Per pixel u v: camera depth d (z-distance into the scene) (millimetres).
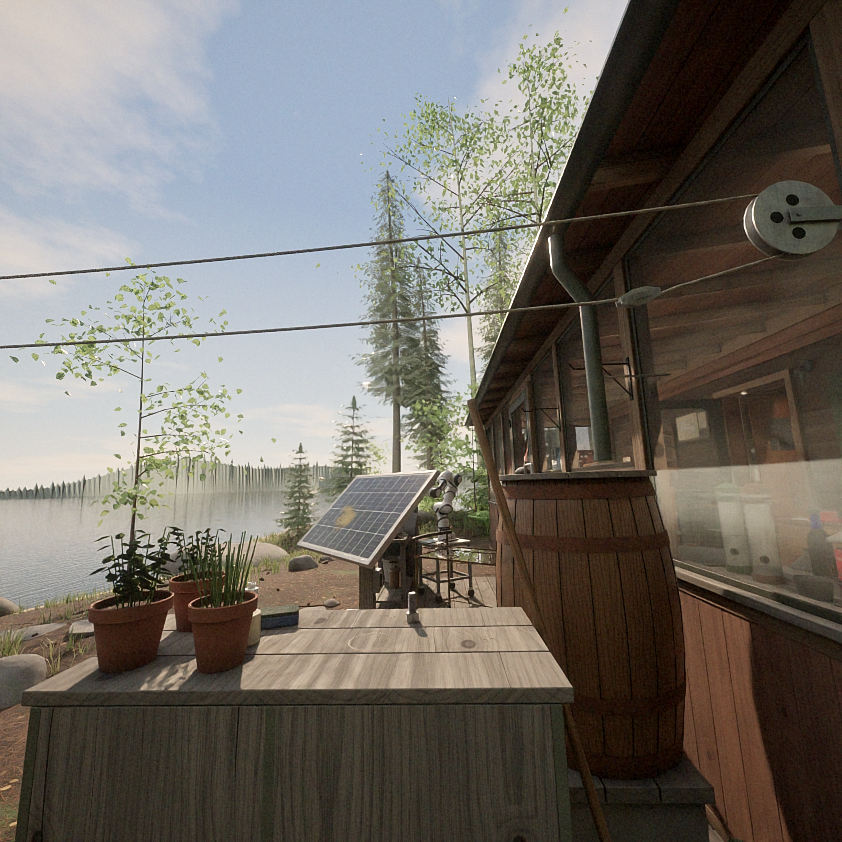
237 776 632
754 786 1107
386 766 624
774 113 1330
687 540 4555
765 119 1350
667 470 1622
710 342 4218
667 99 1216
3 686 2301
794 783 978
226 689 657
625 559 1119
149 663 765
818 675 904
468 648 791
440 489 3930
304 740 635
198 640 721
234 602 757
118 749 646
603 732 1066
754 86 1018
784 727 1001
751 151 1393
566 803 604
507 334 2871
